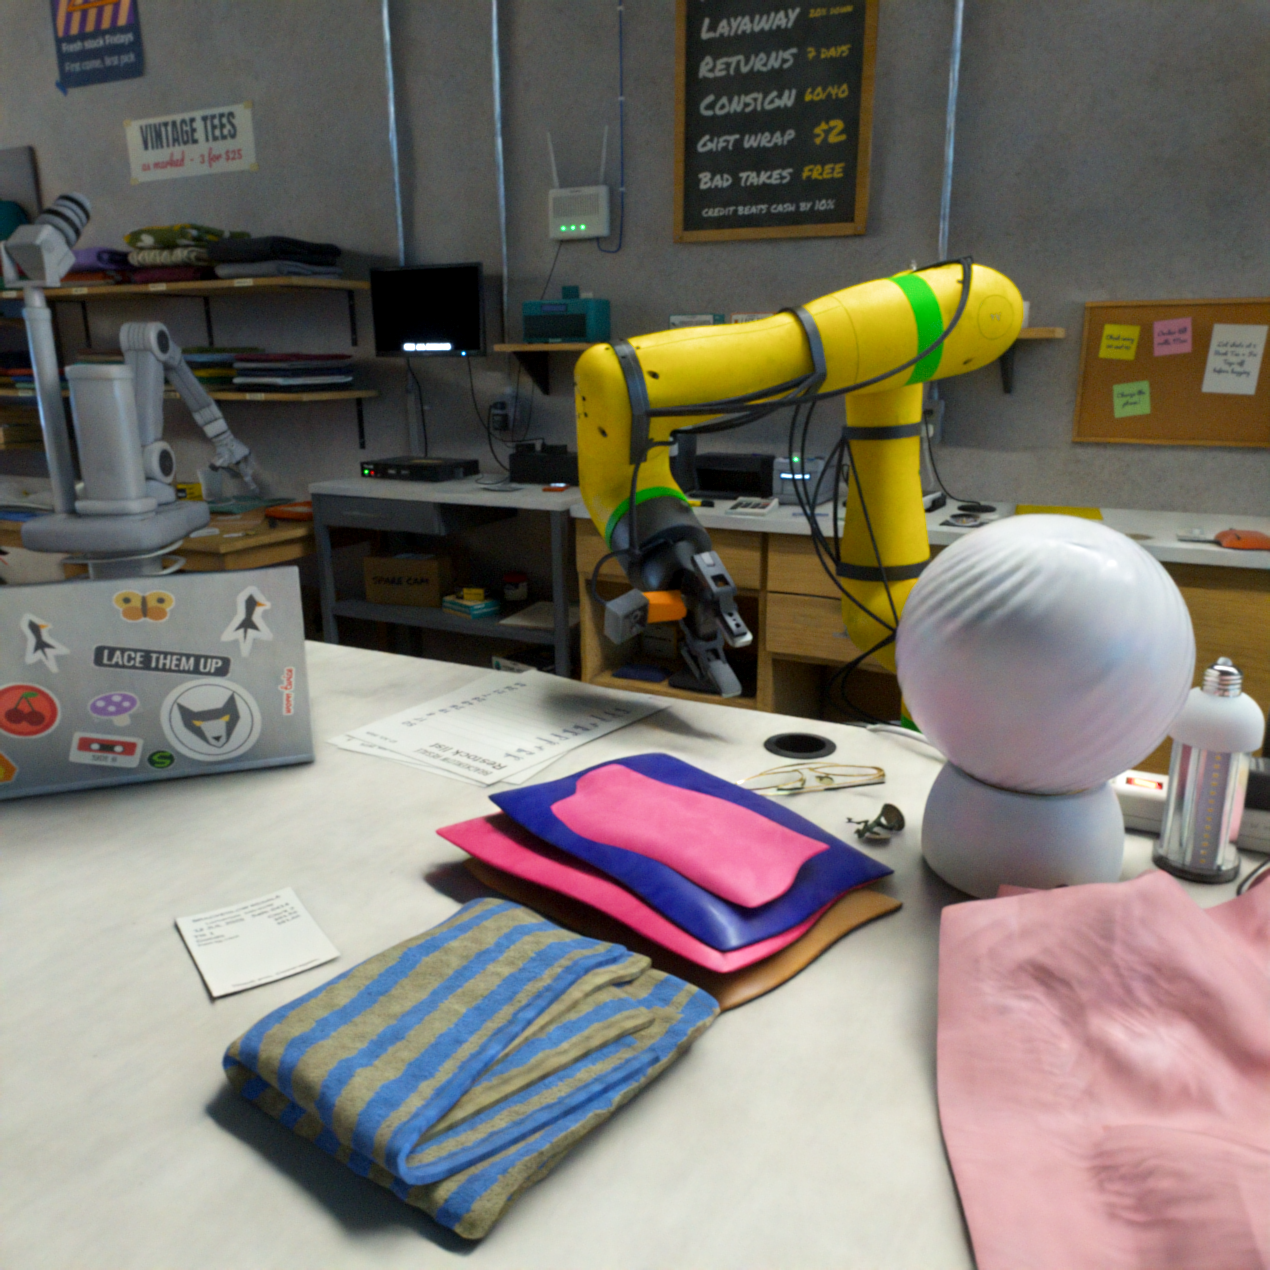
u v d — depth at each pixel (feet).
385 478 10.588
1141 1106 1.757
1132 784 2.829
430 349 10.556
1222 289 7.649
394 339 10.734
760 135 8.880
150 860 2.688
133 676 2.936
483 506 10.325
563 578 9.224
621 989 2.060
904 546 4.712
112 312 13.117
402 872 2.615
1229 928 2.228
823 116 8.609
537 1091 1.742
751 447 9.628
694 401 3.654
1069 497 8.471
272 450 12.419
